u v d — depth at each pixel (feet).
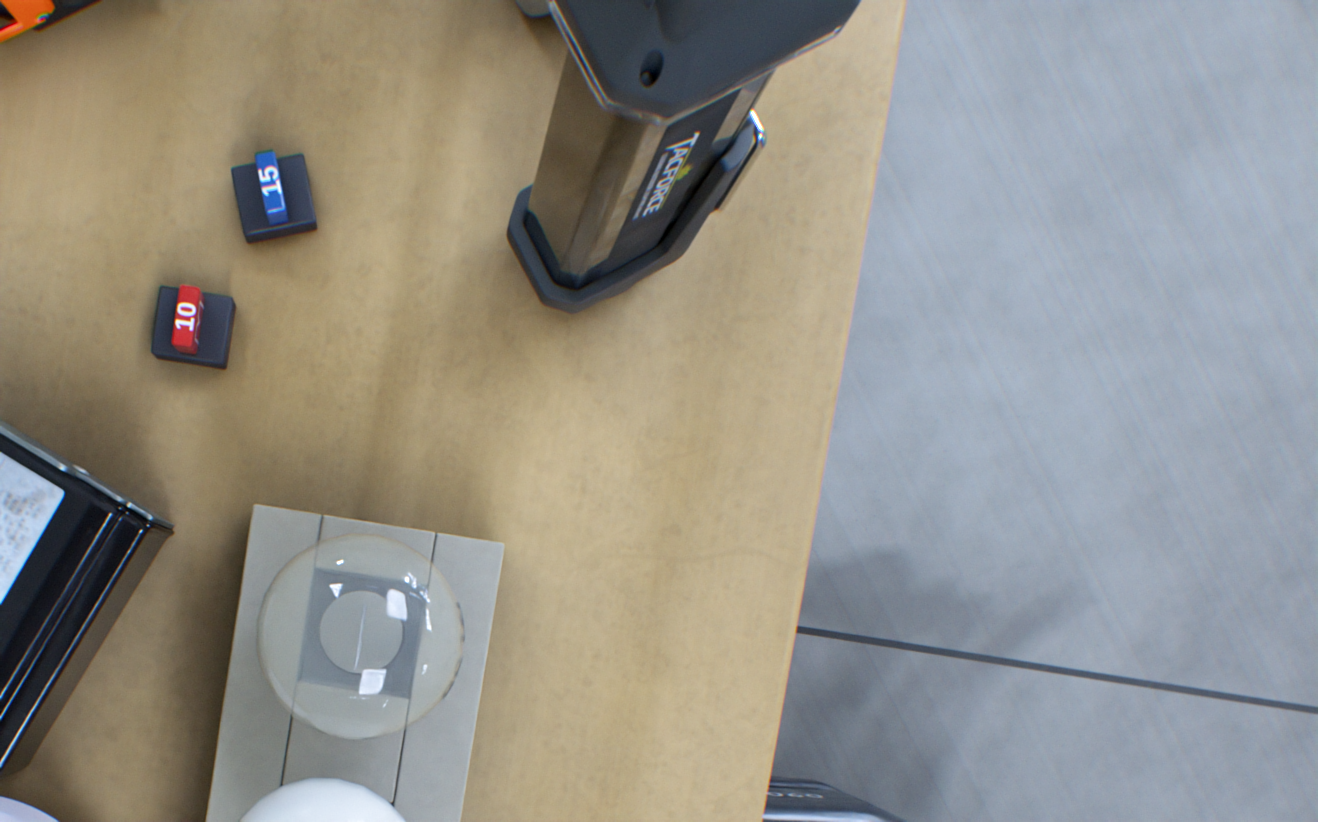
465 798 1.591
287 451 1.562
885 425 4.480
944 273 4.446
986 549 4.510
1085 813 4.572
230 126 1.537
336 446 1.562
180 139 1.538
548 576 1.573
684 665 1.580
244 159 1.539
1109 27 4.392
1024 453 4.488
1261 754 4.559
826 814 3.756
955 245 4.440
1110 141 4.417
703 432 1.562
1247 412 4.479
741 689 1.583
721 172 1.251
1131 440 4.485
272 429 1.561
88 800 1.590
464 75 1.533
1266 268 4.447
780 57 0.977
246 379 1.557
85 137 1.537
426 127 1.537
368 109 1.536
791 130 1.538
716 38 0.927
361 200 1.543
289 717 1.479
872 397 4.474
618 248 1.376
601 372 1.557
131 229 1.544
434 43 1.531
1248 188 4.429
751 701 1.584
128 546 1.423
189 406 1.559
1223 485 4.496
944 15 4.388
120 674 1.580
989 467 4.491
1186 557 4.513
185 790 1.590
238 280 1.549
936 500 4.498
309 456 1.563
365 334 1.553
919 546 4.509
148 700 1.582
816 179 1.542
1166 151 4.420
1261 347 4.465
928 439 4.484
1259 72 4.403
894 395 4.474
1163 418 4.480
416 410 1.559
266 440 1.561
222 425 1.560
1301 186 4.428
